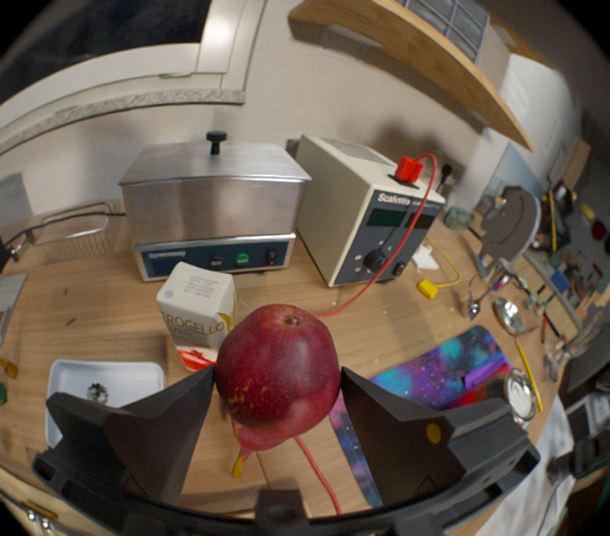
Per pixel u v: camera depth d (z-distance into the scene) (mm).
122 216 310
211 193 193
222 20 204
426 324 299
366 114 413
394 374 231
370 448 78
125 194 157
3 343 96
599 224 1102
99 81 186
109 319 191
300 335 97
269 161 234
